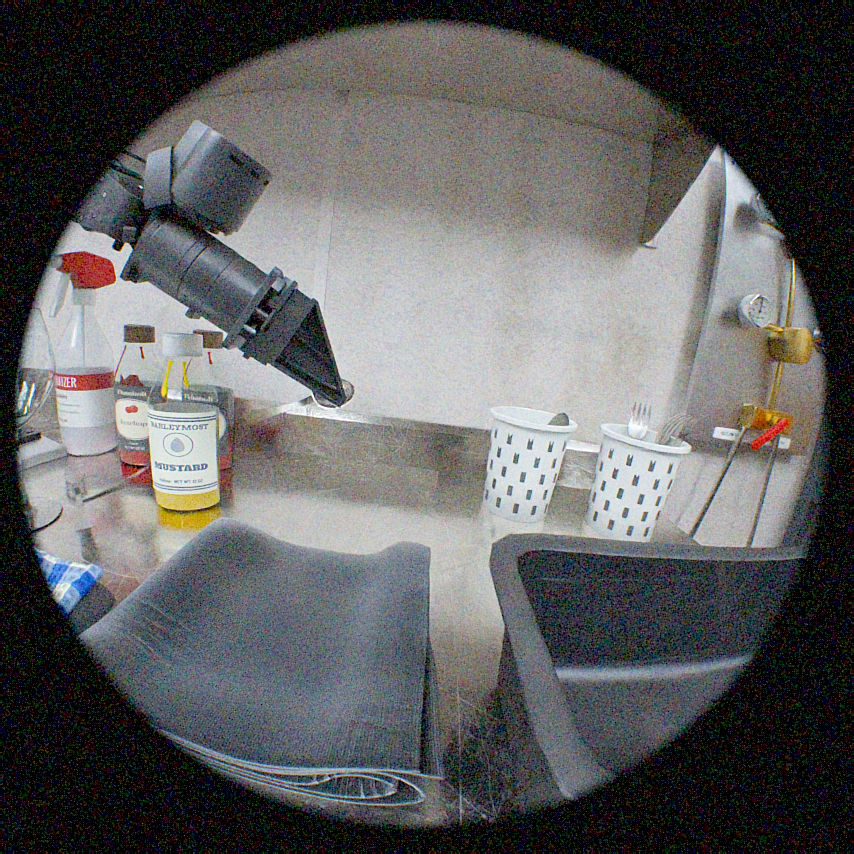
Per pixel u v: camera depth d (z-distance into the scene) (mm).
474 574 337
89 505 339
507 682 186
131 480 410
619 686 220
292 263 556
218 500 393
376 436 579
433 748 147
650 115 420
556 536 229
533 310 571
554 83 409
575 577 220
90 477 396
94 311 571
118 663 155
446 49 374
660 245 542
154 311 573
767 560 221
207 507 384
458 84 449
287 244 548
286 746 141
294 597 256
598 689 217
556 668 228
